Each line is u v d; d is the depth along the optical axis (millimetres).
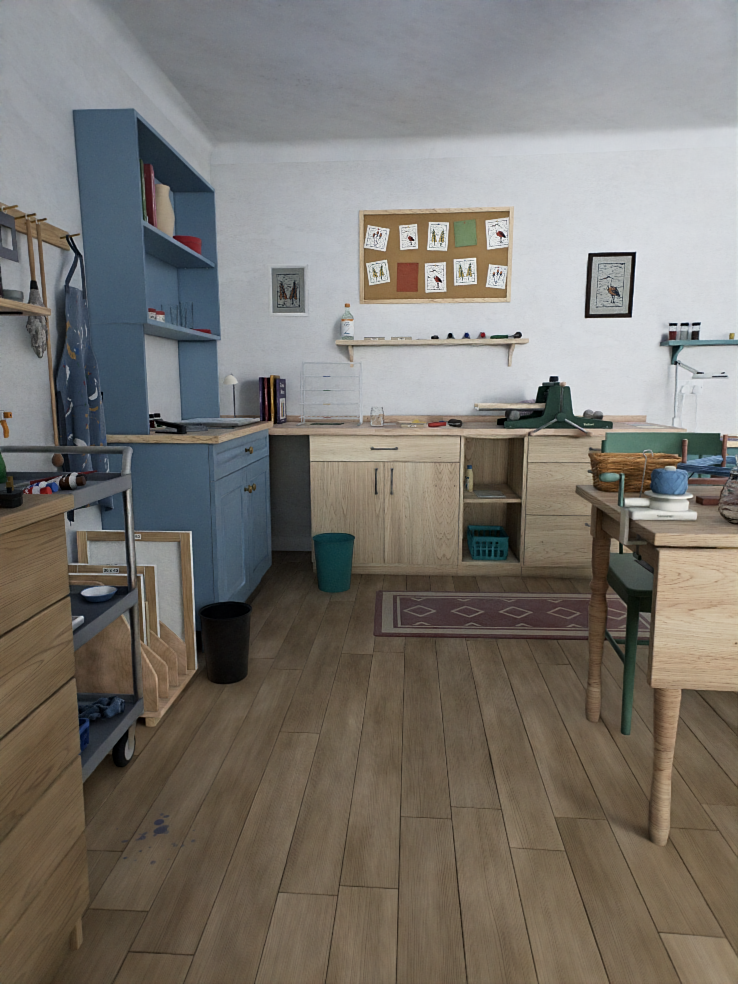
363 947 1249
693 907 1348
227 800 1681
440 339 3746
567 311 3833
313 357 3987
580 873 1434
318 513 3561
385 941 1262
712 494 1837
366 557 3579
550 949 1246
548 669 2438
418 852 1494
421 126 3527
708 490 1905
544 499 3455
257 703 2183
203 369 3354
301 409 3768
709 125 3562
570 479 3428
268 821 1600
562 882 1408
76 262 2201
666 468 1505
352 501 3536
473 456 3989
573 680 2349
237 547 2823
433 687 2294
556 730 2013
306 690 2274
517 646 2650
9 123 1968
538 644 2671
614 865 1458
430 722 2058
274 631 2815
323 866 1452
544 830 1568
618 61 2851
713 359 3814
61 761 1137
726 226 3700
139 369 2445
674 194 3694
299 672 2415
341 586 3334
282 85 3048
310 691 2266
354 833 1556
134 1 2402
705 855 1493
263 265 3925
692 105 3310
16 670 1003
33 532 1042
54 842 1121
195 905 1349
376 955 1232
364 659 2527
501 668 2446
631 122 3507
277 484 4129
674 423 3782
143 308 2409
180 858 1480
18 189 2010
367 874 1429
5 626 975
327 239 3873
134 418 2476
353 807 1650
